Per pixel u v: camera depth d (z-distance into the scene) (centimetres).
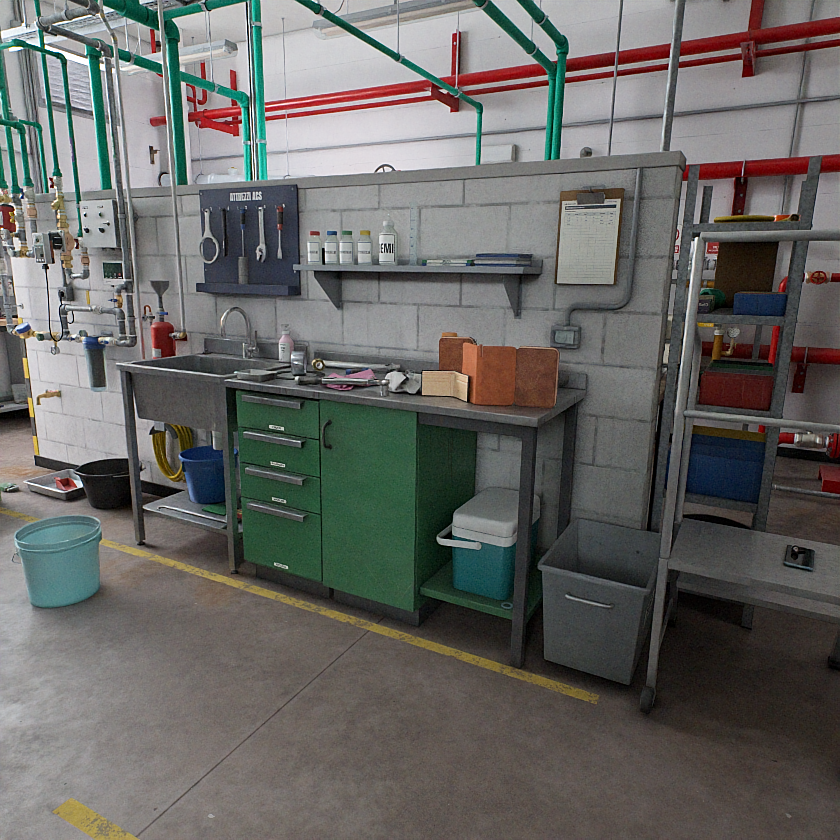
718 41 422.7
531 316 252.2
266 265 309.1
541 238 244.5
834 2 426.1
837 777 176.0
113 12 453.4
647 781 172.7
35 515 349.7
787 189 456.7
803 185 262.4
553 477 260.7
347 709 198.4
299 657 224.5
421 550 236.7
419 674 216.1
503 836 155.0
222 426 270.4
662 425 248.9
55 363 406.0
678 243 496.0
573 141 518.8
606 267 232.2
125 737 185.7
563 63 451.5
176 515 303.2
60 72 595.8
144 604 258.6
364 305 288.3
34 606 256.3
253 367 313.4
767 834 157.5
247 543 272.8
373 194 275.4
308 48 618.4
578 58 465.4
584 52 502.7
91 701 200.8
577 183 234.5
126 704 199.5
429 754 180.5
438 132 571.7
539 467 262.8
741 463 240.8
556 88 456.6
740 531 214.2
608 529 246.9
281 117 630.5
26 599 261.6
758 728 193.9
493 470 273.1
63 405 410.5
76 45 598.7
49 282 393.1
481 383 212.4
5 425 545.9
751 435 286.2
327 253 272.6
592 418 248.4
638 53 445.9
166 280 336.7
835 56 430.8
